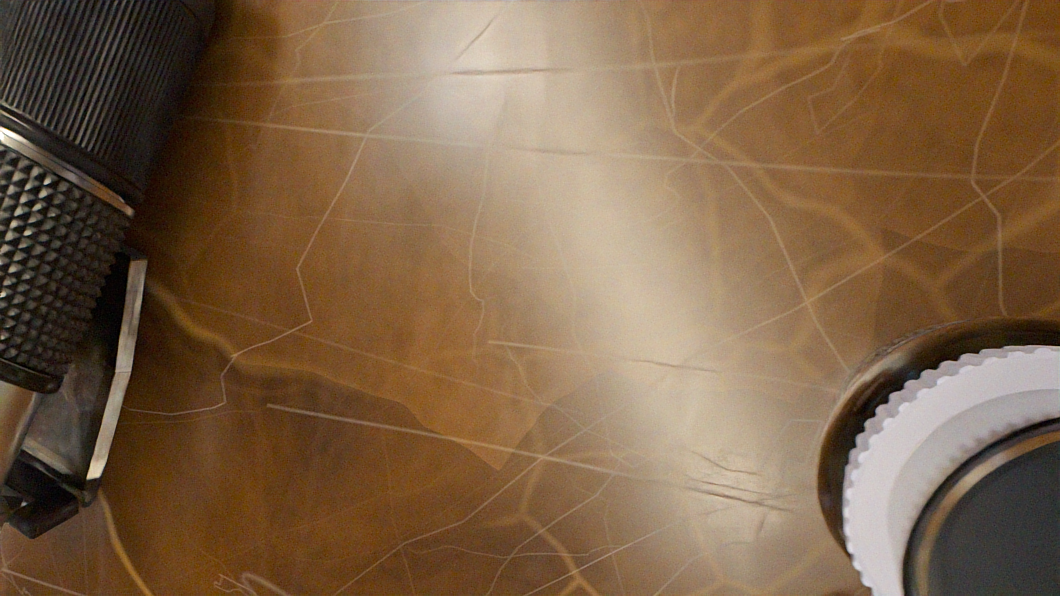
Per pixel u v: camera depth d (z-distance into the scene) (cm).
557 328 16.8
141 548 21.7
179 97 17.5
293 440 19.5
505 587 18.2
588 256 16.4
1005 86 13.7
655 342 16.2
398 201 17.5
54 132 16.2
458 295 17.4
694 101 15.3
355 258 18.1
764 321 15.5
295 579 20.1
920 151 14.2
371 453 18.8
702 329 15.9
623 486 16.9
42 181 16.4
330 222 18.2
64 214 16.8
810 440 15.6
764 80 14.8
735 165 15.2
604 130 15.9
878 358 10.9
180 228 19.5
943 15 13.8
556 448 17.3
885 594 8.0
